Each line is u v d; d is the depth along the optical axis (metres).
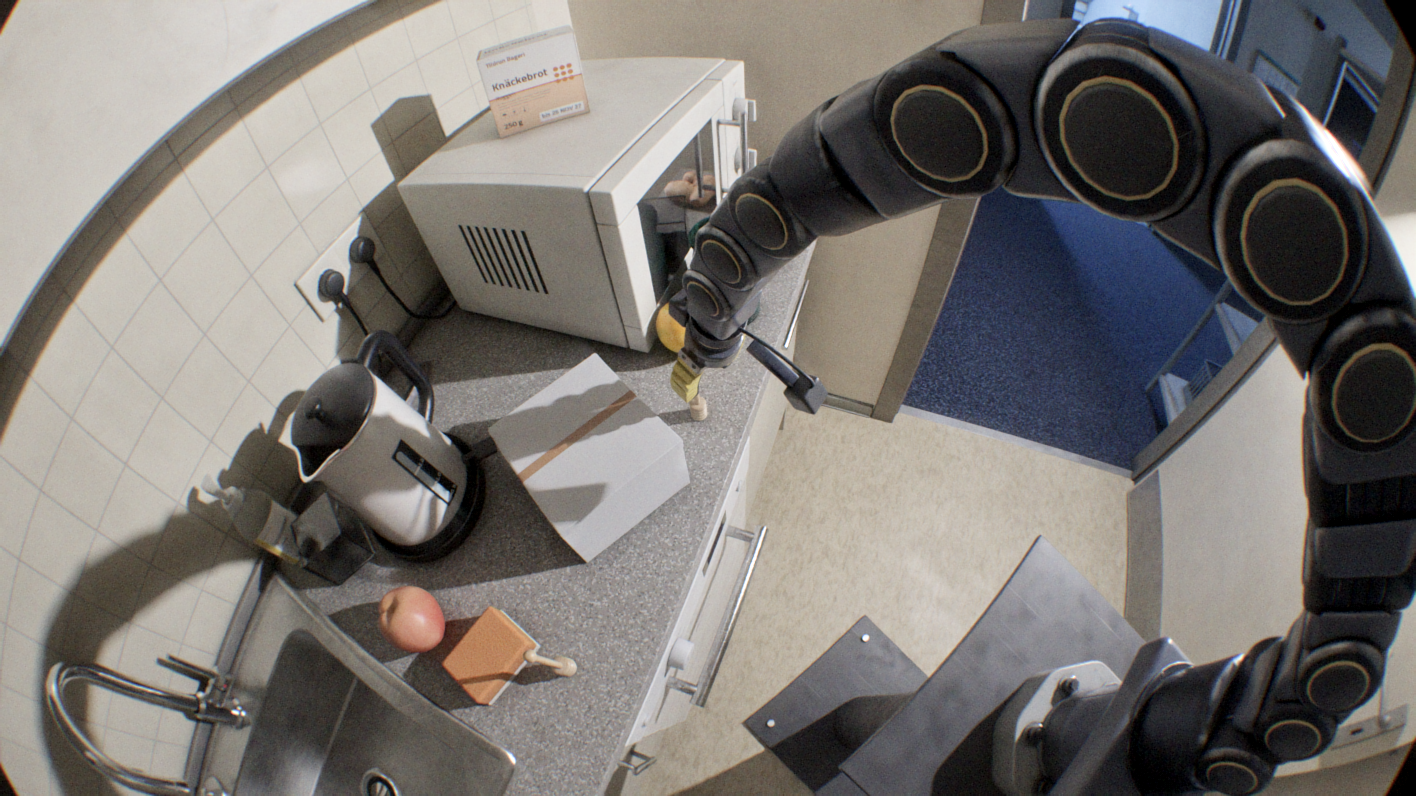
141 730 0.221
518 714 0.427
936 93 0.109
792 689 1.163
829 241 1.148
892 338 1.325
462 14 0.586
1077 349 1.741
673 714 0.797
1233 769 0.088
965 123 0.109
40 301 0.134
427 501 0.486
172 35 0.096
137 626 0.270
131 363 0.279
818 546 1.405
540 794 0.375
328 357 0.596
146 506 0.310
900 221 1.021
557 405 0.523
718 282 0.304
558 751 0.404
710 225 0.263
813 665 1.196
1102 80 0.070
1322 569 0.062
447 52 0.601
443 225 0.588
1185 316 1.820
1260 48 0.824
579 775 0.389
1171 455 1.113
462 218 0.564
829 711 1.116
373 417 0.406
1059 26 0.083
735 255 0.260
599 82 0.671
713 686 1.196
